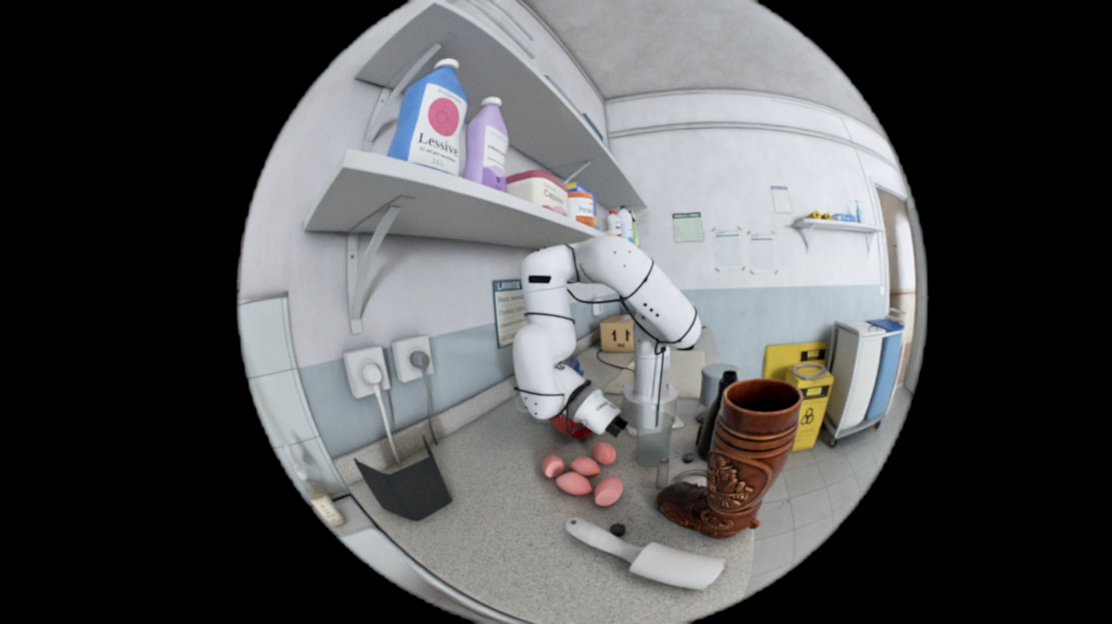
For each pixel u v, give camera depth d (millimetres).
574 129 753
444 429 535
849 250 1317
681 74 1474
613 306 1911
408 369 456
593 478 409
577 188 999
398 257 474
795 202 1494
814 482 826
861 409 925
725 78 1391
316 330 288
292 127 122
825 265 1438
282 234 203
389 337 448
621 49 1248
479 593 127
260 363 135
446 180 284
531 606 120
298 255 247
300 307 255
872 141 867
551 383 439
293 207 217
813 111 1222
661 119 1814
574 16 897
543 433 581
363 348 374
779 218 1568
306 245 263
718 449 219
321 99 170
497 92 507
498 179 465
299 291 254
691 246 1851
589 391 472
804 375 1281
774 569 315
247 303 111
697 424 555
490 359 745
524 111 619
